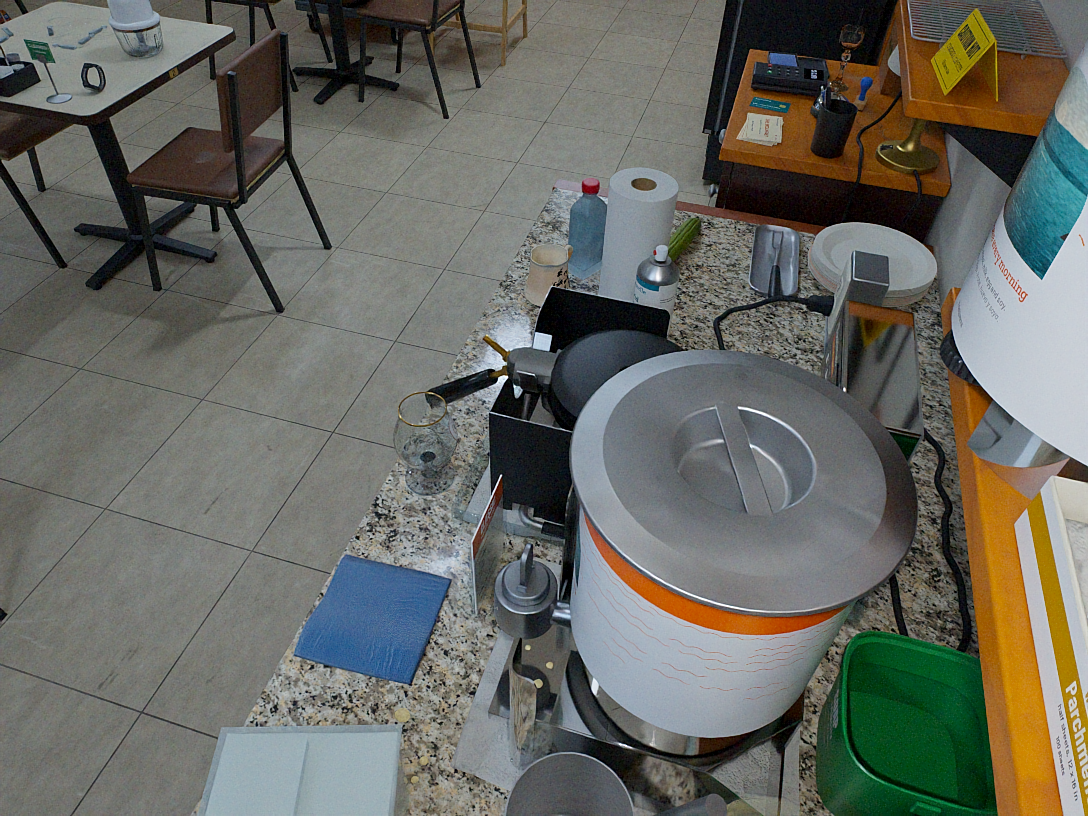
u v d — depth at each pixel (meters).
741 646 0.543
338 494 2.212
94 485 2.207
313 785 0.704
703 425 0.616
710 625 0.531
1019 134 1.038
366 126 3.855
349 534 2.116
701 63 4.578
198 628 1.904
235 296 2.847
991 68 0.982
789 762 0.830
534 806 0.749
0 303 2.774
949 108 0.978
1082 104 0.381
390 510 1.053
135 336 2.670
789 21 2.989
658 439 0.584
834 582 0.504
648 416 0.602
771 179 1.634
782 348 1.323
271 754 0.721
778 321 1.376
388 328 2.746
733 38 3.098
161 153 2.662
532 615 0.766
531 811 0.754
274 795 0.695
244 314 2.775
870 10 2.886
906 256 1.469
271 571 2.025
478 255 3.087
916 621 0.958
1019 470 0.466
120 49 2.550
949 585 0.997
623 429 0.591
